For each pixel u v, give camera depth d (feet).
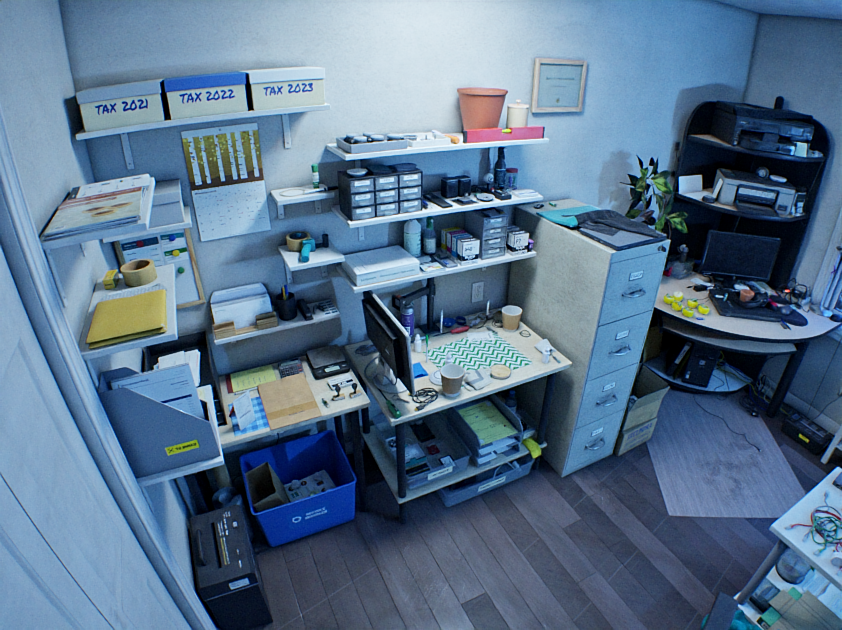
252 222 6.307
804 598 5.376
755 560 6.774
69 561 2.492
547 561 7.036
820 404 9.330
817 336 8.020
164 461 4.223
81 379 3.297
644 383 9.099
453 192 6.972
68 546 2.549
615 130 8.314
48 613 2.039
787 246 9.192
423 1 5.926
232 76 4.728
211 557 5.606
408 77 6.333
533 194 7.137
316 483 7.963
